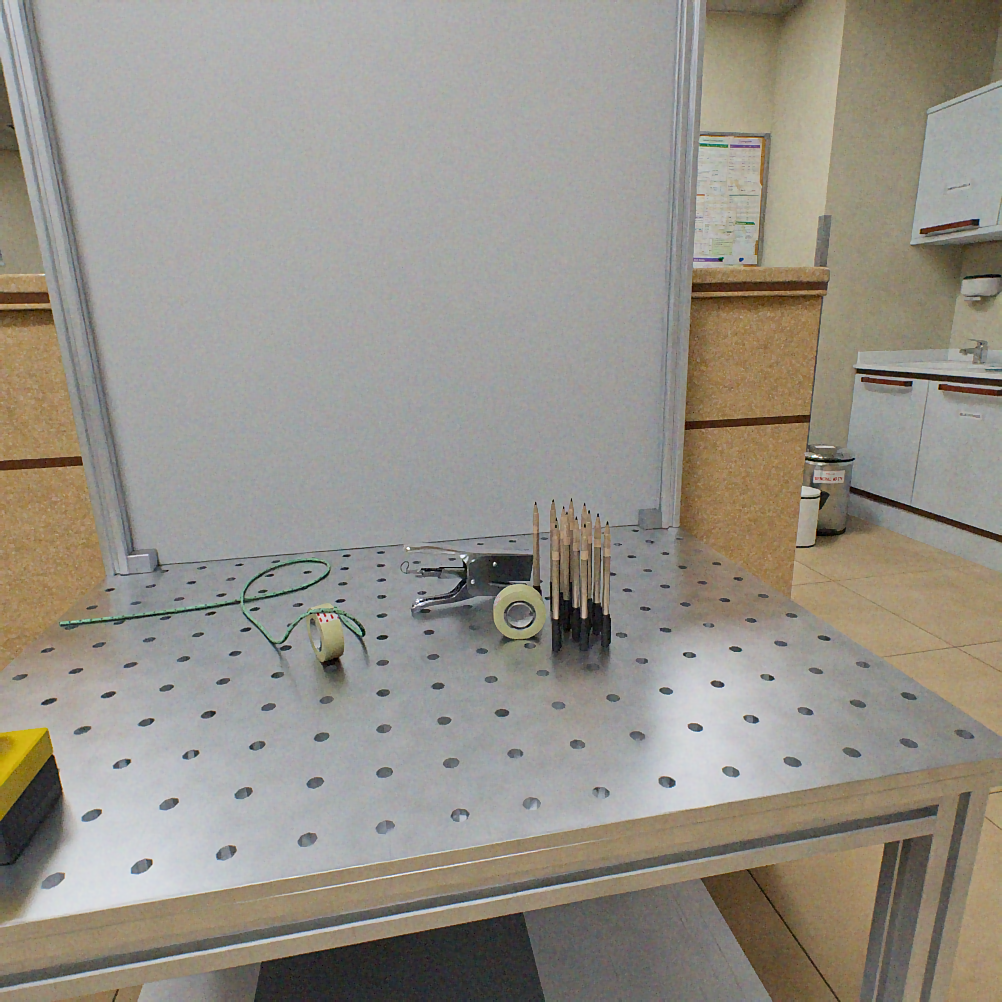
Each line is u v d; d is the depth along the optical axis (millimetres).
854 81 3092
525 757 483
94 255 797
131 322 824
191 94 773
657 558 885
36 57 728
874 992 575
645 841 429
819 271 1033
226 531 914
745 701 547
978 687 1921
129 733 525
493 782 458
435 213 859
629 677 589
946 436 2962
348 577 846
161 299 824
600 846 422
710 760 475
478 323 906
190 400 861
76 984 386
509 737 507
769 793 440
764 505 1145
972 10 3116
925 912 516
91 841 414
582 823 418
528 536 992
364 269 860
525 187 872
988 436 2757
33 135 736
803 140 3344
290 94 793
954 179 3084
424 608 746
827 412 3526
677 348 947
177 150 785
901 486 3241
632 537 974
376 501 944
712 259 3699
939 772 463
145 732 526
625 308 940
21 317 848
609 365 958
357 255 854
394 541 965
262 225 824
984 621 2333
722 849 465
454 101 829
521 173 866
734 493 1127
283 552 938
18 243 5668
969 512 2874
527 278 903
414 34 801
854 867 1304
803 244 3404
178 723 537
